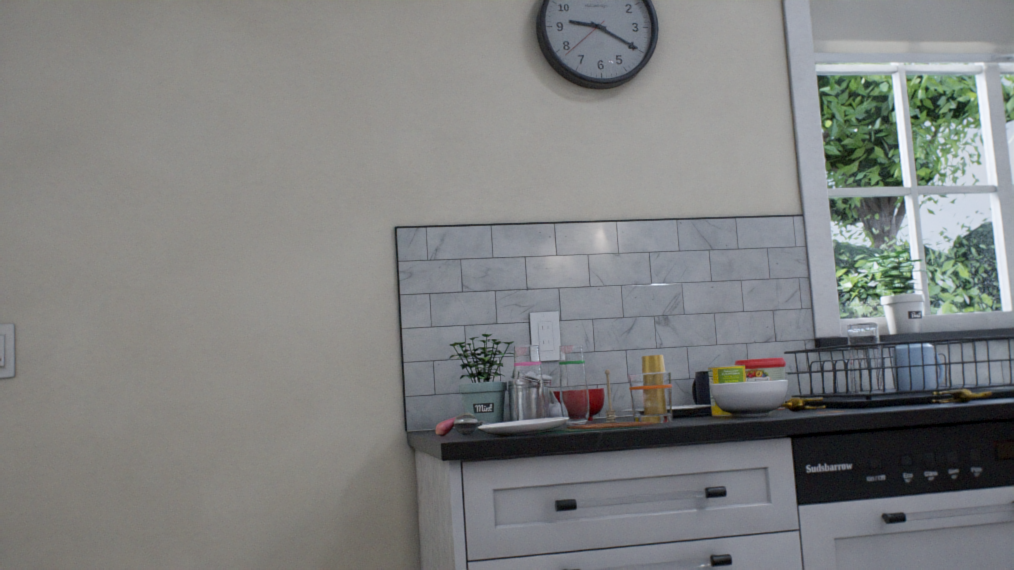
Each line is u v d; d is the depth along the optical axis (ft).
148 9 7.446
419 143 7.715
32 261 7.092
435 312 7.562
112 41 7.370
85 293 7.134
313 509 7.256
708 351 7.935
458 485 5.482
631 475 5.667
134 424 7.094
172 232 7.294
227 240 7.361
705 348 7.933
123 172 7.278
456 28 7.877
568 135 7.949
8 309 7.026
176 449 7.128
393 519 7.354
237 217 7.393
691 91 8.192
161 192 7.312
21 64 7.231
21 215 7.113
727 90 8.253
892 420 5.924
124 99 7.339
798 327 8.102
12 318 7.024
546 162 7.889
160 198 7.306
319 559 7.224
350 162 7.598
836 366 8.125
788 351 7.459
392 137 7.681
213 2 7.543
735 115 8.241
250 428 7.239
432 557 6.515
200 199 7.358
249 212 7.414
